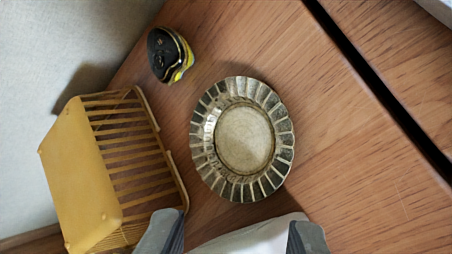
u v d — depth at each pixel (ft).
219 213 0.975
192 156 0.966
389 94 1.033
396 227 0.666
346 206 0.728
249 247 0.626
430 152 0.865
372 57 0.676
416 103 0.631
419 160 0.634
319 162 0.762
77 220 1.006
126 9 1.097
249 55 0.872
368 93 0.686
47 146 1.118
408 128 0.864
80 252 1.045
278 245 0.633
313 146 0.769
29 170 1.751
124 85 1.256
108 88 1.330
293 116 0.798
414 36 0.628
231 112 0.911
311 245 0.364
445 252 0.621
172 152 1.098
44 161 1.141
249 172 0.880
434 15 0.592
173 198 1.108
